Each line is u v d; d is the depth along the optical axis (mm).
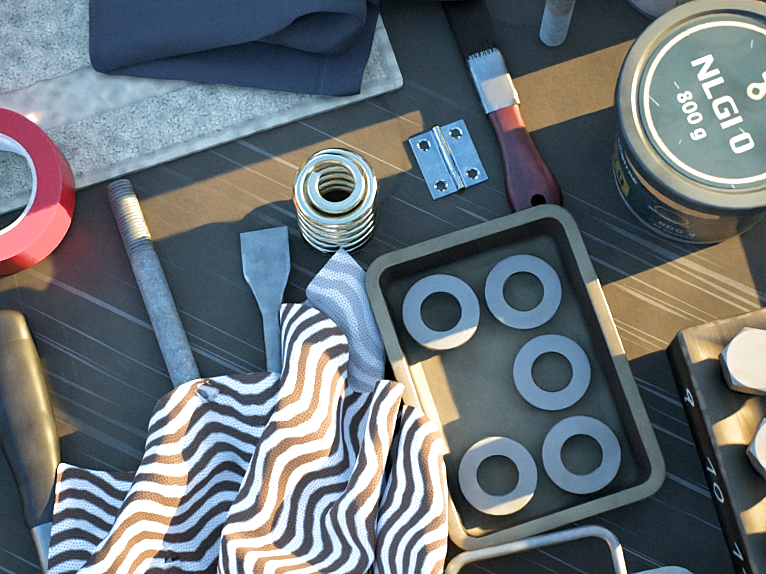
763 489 960
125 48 1055
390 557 952
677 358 998
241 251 1044
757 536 954
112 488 1007
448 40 1075
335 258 1011
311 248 1042
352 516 958
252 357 1029
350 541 966
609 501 975
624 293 1036
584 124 1062
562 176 1054
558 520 973
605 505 974
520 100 1065
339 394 989
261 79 1057
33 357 1011
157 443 979
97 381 1026
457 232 1013
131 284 1040
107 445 1017
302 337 988
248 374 1000
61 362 1029
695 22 961
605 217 1047
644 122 947
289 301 1036
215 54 1063
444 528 943
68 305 1037
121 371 1027
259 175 1055
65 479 996
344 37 1038
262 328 1033
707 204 934
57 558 979
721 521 995
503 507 990
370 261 1042
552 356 1024
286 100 1062
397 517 954
